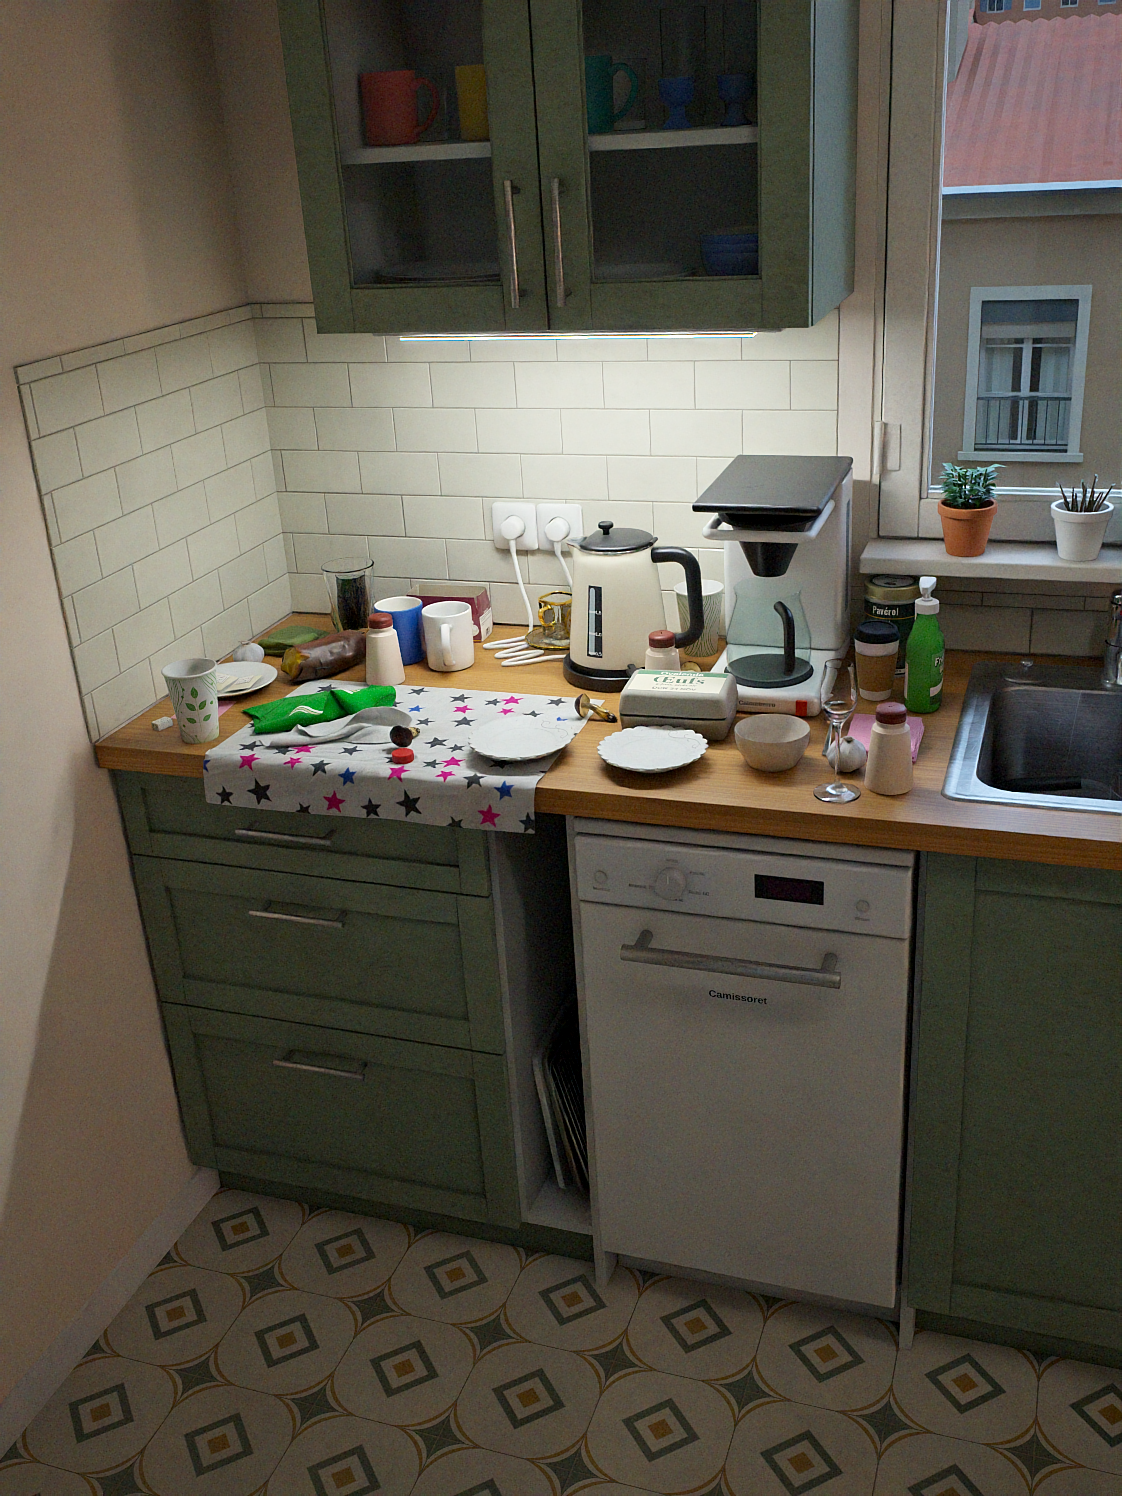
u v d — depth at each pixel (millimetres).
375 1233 2484
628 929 2010
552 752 1993
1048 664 2246
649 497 2391
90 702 2167
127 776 2221
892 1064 1956
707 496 2059
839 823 1827
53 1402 2193
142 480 2243
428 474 2505
